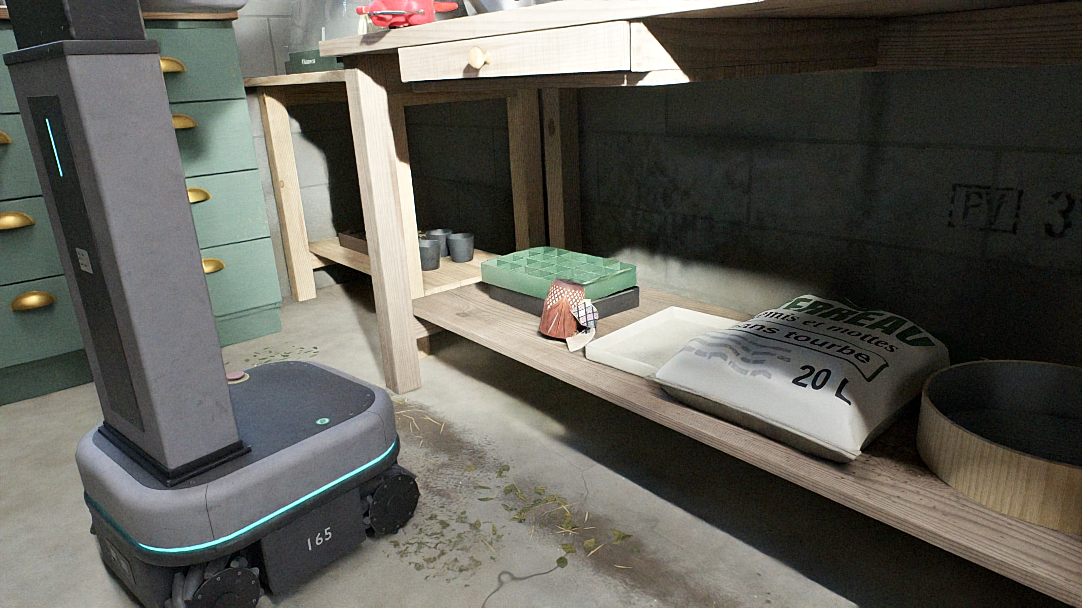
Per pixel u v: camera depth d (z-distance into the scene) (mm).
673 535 1204
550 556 1169
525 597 1081
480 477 1410
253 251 2160
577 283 1493
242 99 2048
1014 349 1272
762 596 1056
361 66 1551
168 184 915
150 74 877
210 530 971
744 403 1086
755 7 810
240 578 1023
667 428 1559
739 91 1581
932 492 916
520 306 1700
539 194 2170
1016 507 853
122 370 992
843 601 1038
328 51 1548
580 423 1602
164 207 916
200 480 986
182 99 1949
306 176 2640
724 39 980
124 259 890
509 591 1095
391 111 1801
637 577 1108
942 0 870
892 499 906
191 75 1950
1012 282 1248
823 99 1435
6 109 1711
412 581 1129
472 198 2524
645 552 1166
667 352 1398
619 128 1890
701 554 1154
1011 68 1173
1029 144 1179
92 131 840
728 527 1217
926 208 1331
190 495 959
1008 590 1041
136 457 1044
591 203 2046
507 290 1730
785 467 993
